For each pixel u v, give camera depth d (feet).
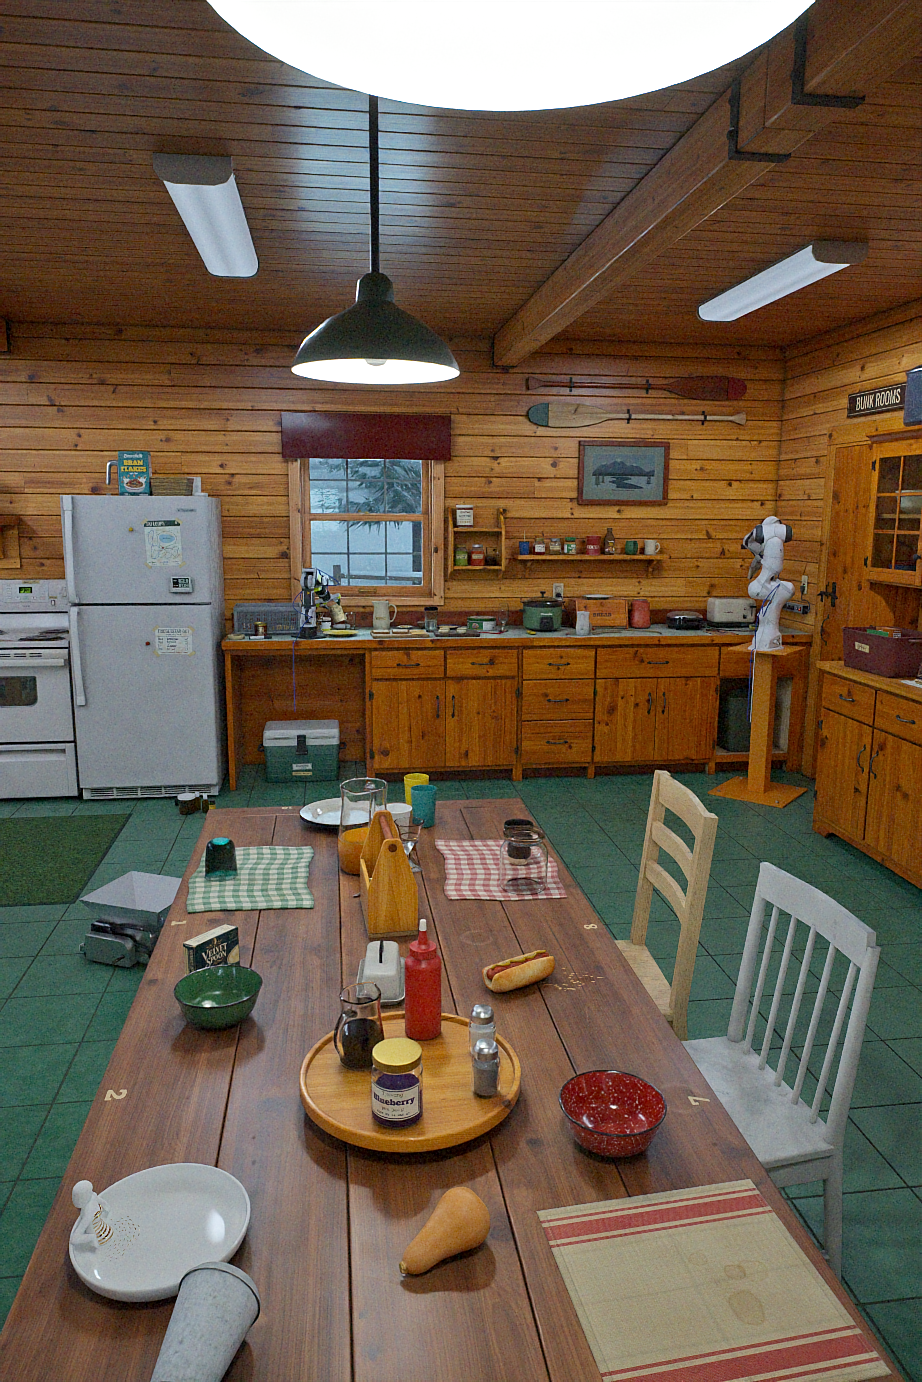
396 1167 4.247
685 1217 3.957
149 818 16.757
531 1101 4.731
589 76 2.161
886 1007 10.510
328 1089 4.588
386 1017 5.213
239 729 19.651
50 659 17.081
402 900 6.516
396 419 19.257
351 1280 3.627
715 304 15.601
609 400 20.082
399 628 19.836
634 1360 3.288
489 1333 3.393
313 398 19.237
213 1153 4.331
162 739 17.508
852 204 10.954
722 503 20.834
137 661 17.192
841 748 15.292
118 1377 3.211
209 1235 3.811
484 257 13.335
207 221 10.930
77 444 18.770
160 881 11.948
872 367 17.207
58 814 16.944
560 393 19.914
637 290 15.253
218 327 18.599
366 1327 3.414
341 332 5.978
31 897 13.274
